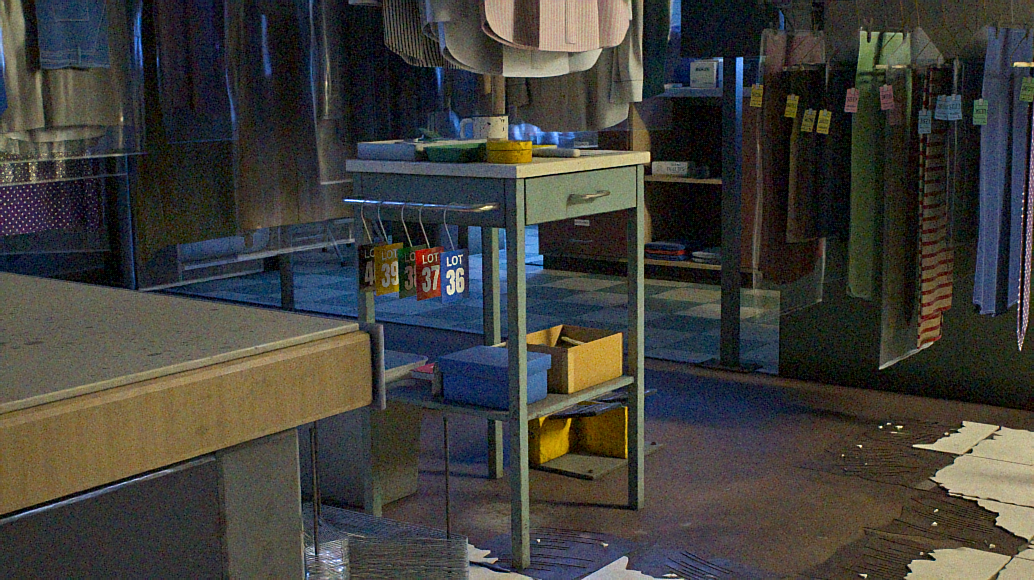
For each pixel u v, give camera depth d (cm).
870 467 330.2
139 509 42.3
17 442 37.4
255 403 44.5
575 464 330.9
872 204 357.0
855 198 352.3
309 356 46.3
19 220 392.5
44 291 57.4
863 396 399.8
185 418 42.1
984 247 336.1
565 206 265.3
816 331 418.6
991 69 327.7
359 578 250.8
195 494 44.1
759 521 290.4
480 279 642.4
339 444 303.8
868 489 311.9
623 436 334.0
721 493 310.1
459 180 260.2
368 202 264.9
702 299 575.3
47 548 39.7
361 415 286.2
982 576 256.5
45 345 45.5
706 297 580.2
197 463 44.1
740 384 418.0
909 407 386.9
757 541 278.0
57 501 40.0
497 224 255.8
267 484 46.6
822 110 366.1
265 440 46.4
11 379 40.4
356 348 48.2
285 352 45.5
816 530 284.7
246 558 46.1
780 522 289.5
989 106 329.1
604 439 337.8
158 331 47.7
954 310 390.3
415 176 267.1
